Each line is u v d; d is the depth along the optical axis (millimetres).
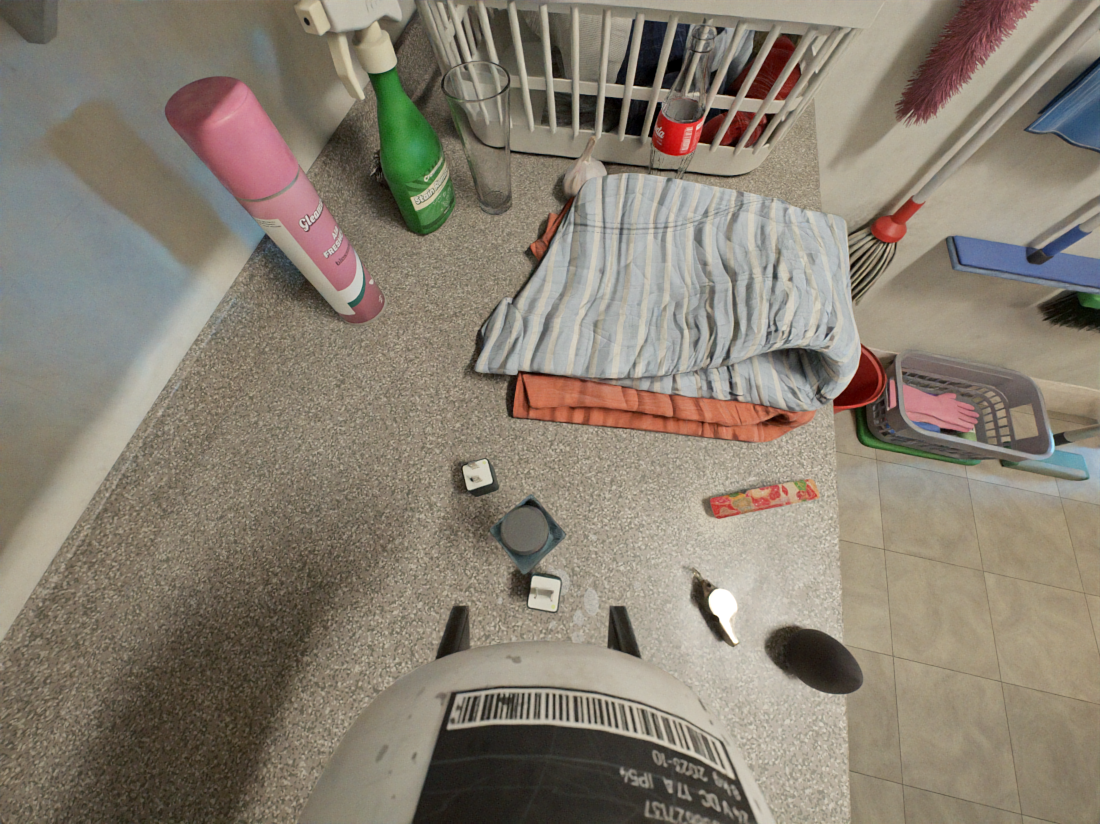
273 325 421
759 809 51
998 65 597
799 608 316
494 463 366
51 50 231
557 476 360
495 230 477
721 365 313
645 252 410
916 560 1152
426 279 450
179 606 322
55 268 254
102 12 249
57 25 218
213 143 237
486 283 446
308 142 432
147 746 286
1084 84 554
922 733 993
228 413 389
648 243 410
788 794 271
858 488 1236
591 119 533
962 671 1043
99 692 299
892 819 929
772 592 321
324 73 433
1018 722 997
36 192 238
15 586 265
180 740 287
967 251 834
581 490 355
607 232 417
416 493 356
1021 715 1003
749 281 340
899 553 1160
